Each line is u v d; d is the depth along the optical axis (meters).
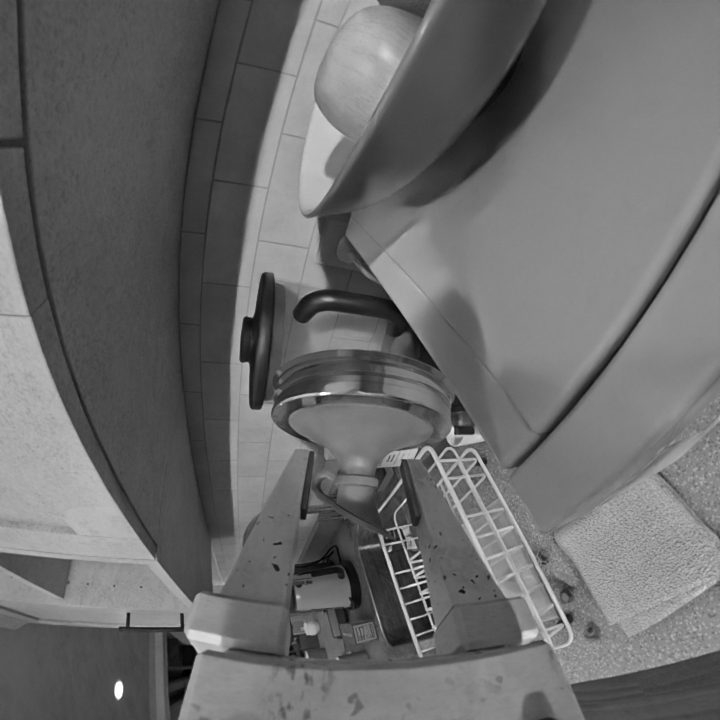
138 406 0.260
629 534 0.231
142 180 0.182
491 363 0.130
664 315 0.065
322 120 0.210
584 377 0.090
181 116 0.218
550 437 0.101
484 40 0.052
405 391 0.095
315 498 0.922
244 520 0.917
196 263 0.386
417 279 0.190
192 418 0.572
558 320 0.099
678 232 0.058
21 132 0.058
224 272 0.409
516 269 0.117
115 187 0.143
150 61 0.123
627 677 0.666
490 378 0.130
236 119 0.279
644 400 0.070
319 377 0.098
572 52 0.075
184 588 0.410
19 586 0.352
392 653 0.647
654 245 0.064
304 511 0.092
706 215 0.051
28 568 0.307
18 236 0.073
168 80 0.159
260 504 0.867
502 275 0.124
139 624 0.613
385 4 0.089
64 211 0.099
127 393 0.228
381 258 0.241
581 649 0.253
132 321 0.227
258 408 0.299
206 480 0.721
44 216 0.085
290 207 0.377
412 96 0.065
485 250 0.134
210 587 0.784
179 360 0.464
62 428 0.132
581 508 0.089
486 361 0.133
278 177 0.345
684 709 0.460
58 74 0.062
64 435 0.136
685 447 0.146
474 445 0.498
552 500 0.096
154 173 0.202
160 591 0.497
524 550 0.371
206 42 0.198
